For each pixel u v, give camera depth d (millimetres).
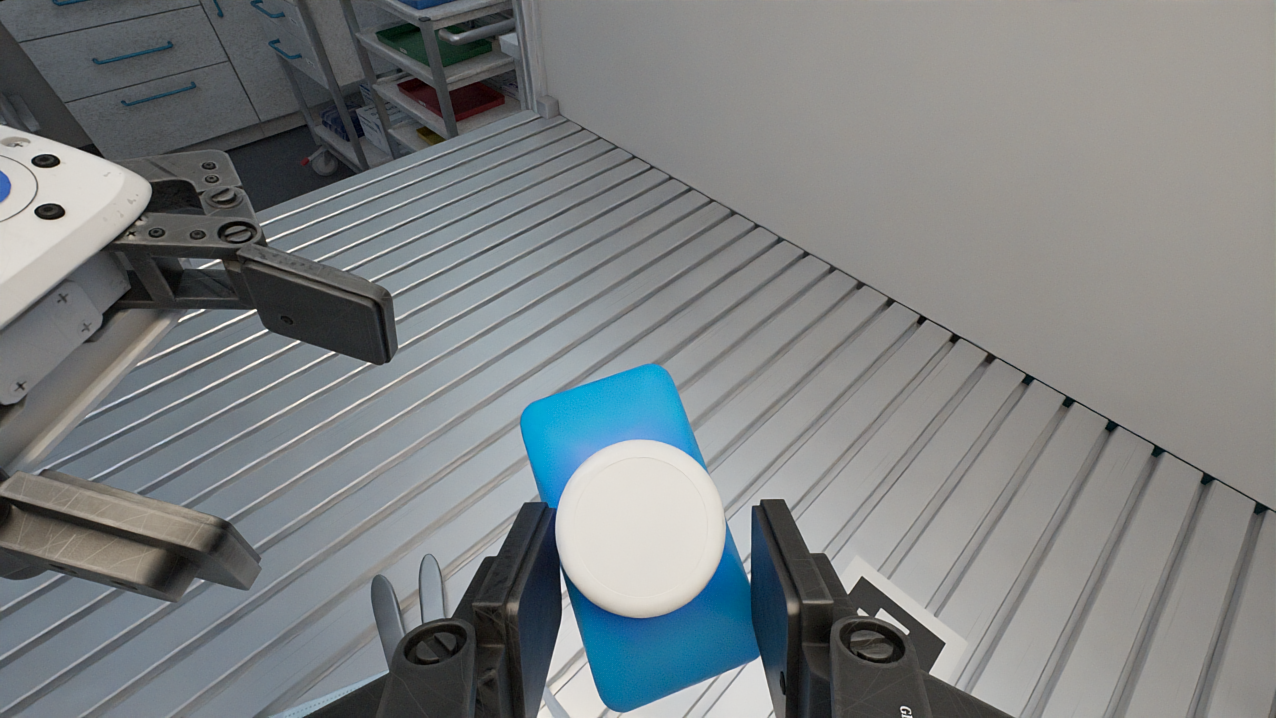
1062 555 478
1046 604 451
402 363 606
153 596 121
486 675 88
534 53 928
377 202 803
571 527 105
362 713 82
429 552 470
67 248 136
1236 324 459
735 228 777
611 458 109
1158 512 505
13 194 137
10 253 129
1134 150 449
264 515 489
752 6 621
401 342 626
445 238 751
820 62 598
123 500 111
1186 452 536
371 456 530
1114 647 430
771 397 584
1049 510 505
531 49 913
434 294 678
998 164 525
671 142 824
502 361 610
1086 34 433
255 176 2364
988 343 625
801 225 729
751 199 769
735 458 535
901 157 588
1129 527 496
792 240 754
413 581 454
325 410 563
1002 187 533
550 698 396
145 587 113
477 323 647
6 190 136
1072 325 551
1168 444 544
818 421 579
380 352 171
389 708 76
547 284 694
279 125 2574
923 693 76
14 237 131
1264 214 414
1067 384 585
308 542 474
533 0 869
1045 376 598
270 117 2479
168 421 552
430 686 79
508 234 759
